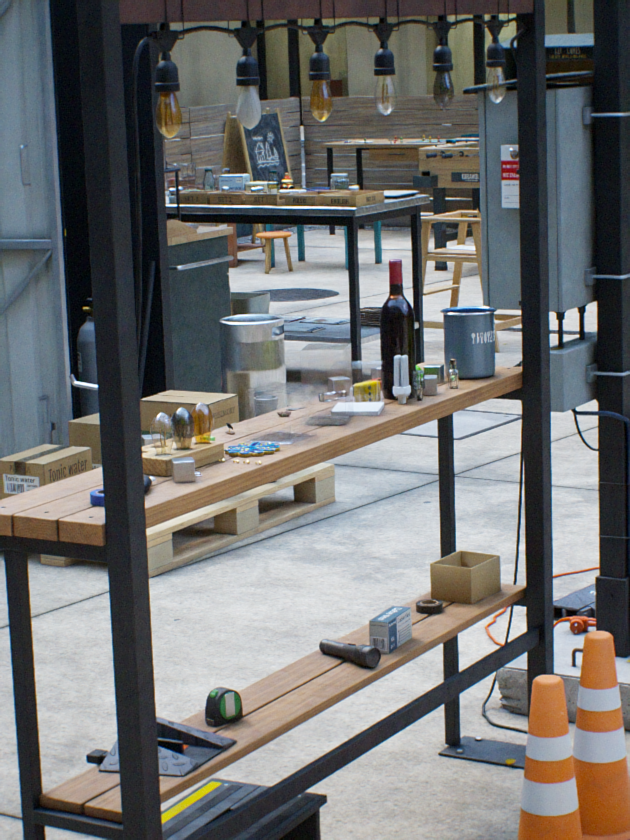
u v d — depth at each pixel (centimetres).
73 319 859.2
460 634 601.8
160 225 827.9
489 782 483.4
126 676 346.5
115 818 356.7
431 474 817.7
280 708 407.2
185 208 1034.4
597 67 508.6
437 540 712.6
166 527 683.6
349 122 1838.3
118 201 332.0
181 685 563.8
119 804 359.1
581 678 440.3
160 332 835.7
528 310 473.6
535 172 466.5
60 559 694.5
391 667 433.9
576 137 506.2
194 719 402.4
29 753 362.3
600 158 512.6
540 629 486.9
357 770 494.4
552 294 506.7
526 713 528.3
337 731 522.4
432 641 449.2
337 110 1842.6
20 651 359.0
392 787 482.5
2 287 780.2
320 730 523.6
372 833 455.3
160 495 362.0
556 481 797.4
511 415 933.0
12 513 352.3
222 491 372.8
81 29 327.4
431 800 473.5
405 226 1826.7
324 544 712.7
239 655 589.1
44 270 771.7
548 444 480.7
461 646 590.2
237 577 673.5
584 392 520.7
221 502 717.2
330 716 534.0
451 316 467.0
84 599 653.9
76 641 608.3
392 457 852.6
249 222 1021.2
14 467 709.9
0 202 771.8
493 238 512.2
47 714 543.3
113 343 335.3
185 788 370.1
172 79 343.8
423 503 768.6
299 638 603.6
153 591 660.1
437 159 1476.5
